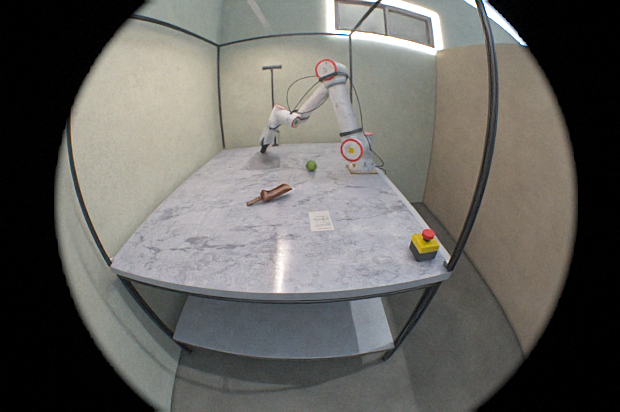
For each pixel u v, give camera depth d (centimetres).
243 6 128.6
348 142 99.1
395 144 211.5
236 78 169.8
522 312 69.3
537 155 68.5
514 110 81.5
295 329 88.1
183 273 50.5
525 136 77.1
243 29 143.7
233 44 151.0
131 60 48.3
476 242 141.8
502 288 99.6
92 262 38.3
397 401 61.5
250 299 51.2
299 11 138.9
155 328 68.4
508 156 99.0
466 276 133.4
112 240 53.6
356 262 56.8
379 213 79.4
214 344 75.0
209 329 82.4
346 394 70.8
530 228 78.9
